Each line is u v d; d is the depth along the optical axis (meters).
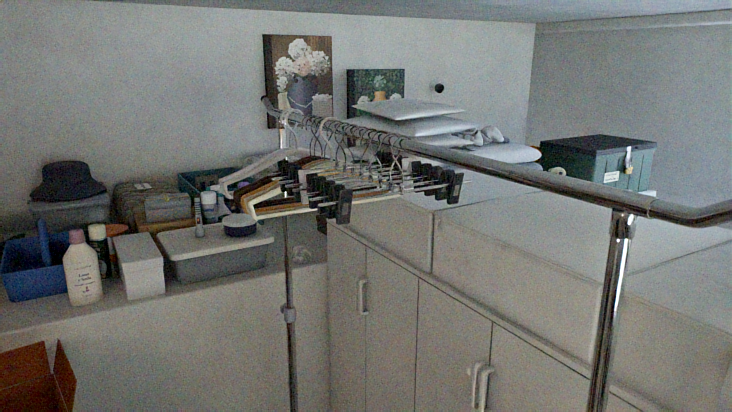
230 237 1.948
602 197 0.585
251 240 1.905
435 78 3.408
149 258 1.727
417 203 1.487
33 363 1.438
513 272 1.191
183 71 2.599
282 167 1.093
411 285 1.528
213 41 2.638
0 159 2.301
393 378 1.701
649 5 2.463
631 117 4.241
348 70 3.039
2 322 1.587
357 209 1.786
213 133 2.749
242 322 1.916
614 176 2.942
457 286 1.369
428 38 3.304
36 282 1.720
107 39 2.398
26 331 1.553
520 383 1.189
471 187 1.658
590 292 1.010
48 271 1.728
